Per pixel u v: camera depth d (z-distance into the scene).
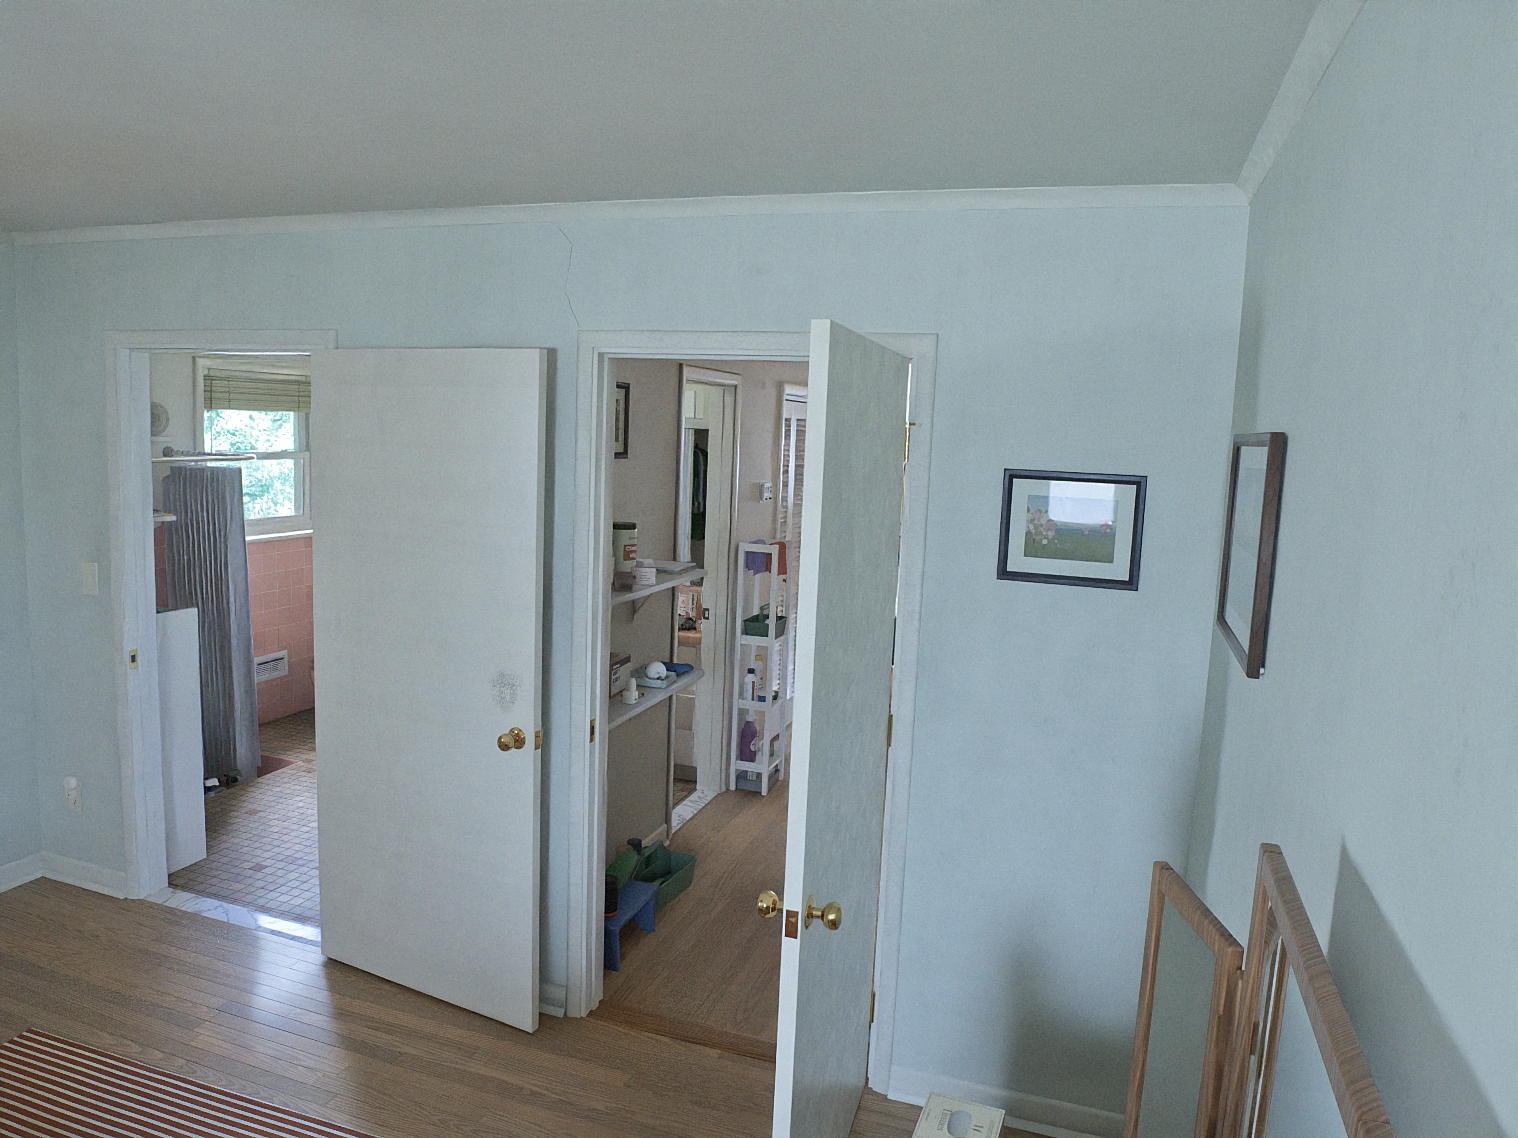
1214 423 2.406
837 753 2.107
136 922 3.574
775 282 2.717
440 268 3.045
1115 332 2.457
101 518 3.609
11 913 3.574
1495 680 0.689
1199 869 2.278
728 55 1.660
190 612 3.977
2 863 3.750
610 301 2.876
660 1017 3.163
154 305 3.427
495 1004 3.089
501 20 1.542
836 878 2.202
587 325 2.907
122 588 3.604
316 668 3.292
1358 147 1.237
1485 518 0.733
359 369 3.089
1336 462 1.246
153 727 3.754
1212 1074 1.133
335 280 3.172
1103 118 1.892
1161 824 2.539
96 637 3.679
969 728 2.672
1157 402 2.443
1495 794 0.671
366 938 3.312
